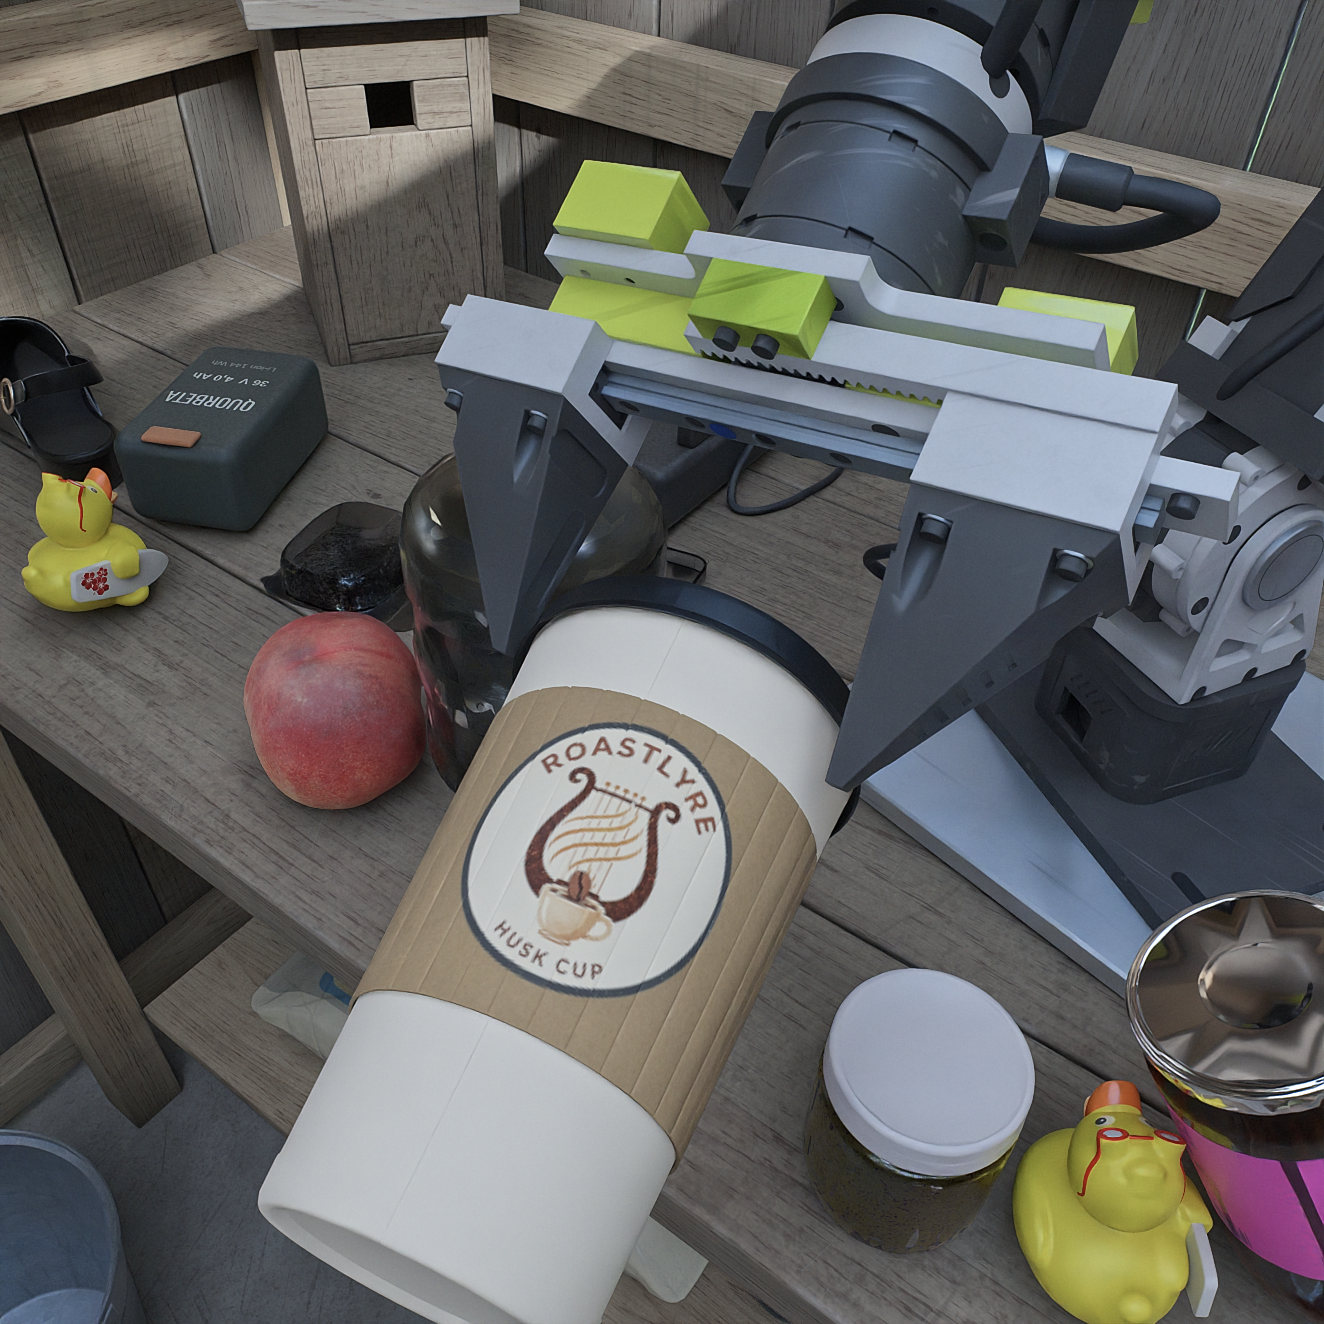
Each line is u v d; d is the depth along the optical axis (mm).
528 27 887
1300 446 423
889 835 559
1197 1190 393
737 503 765
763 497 771
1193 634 521
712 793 240
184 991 1269
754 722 252
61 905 1098
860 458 259
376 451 799
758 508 751
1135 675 516
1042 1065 472
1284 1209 346
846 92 258
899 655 238
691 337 267
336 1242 224
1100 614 245
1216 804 547
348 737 516
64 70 893
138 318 935
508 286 999
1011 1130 366
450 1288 210
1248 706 519
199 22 964
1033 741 575
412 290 868
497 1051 206
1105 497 217
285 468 739
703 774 241
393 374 879
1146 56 684
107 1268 1162
